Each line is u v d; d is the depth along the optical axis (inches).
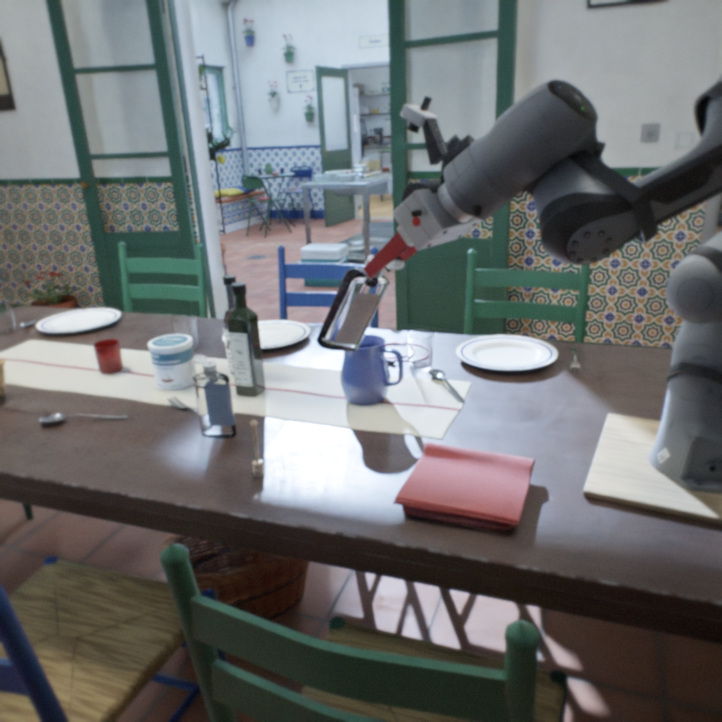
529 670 21.47
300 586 72.89
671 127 121.43
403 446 48.73
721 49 114.63
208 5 339.58
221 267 177.21
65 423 55.27
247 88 369.89
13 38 163.37
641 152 124.59
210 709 30.03
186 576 26.34
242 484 44.53
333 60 347.91
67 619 49.34
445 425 51.69
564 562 35.32
